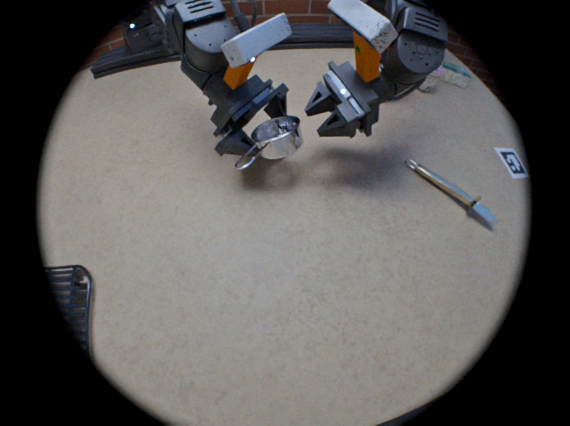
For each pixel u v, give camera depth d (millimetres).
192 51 230
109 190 372
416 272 313
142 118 471
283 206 364
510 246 334
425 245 335
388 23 172
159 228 339
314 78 559
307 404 231
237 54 198
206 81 290
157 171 395
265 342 266
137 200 363
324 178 395
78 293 281
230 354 257
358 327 276
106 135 444
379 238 340
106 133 448
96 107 499
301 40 621
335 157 421
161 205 360
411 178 401
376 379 245
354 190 384
